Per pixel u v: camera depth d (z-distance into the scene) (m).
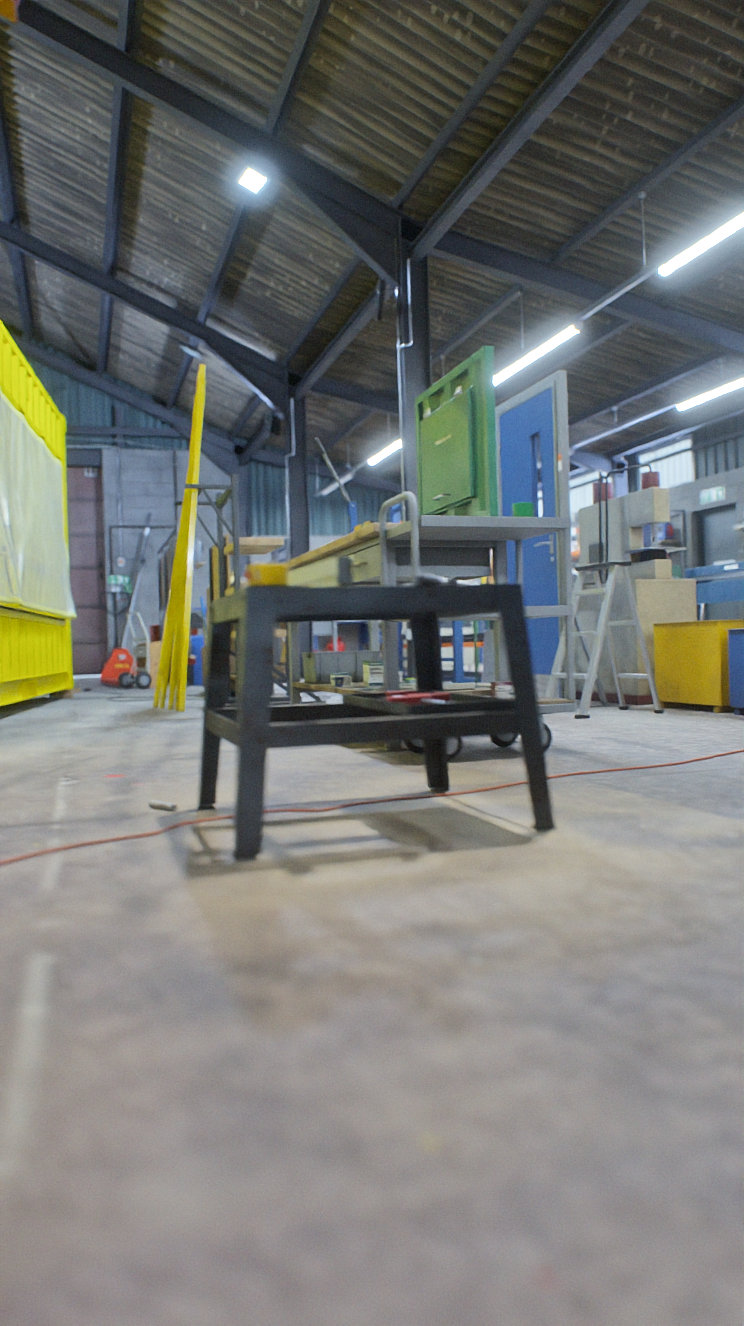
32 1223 0.674
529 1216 0.669
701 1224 0.651
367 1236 0.652
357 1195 0.703
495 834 2.030
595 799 2.430
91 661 16.266
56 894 1.623
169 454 16.318
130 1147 0.780
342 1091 0.873
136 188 9.602
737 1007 1.038
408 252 7.944
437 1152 0.761
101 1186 0.722
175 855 1.912
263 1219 0.675
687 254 6.419
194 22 6.810
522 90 6.308
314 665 5.031
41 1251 0.641
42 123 9.047
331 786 2.797
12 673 6.400
